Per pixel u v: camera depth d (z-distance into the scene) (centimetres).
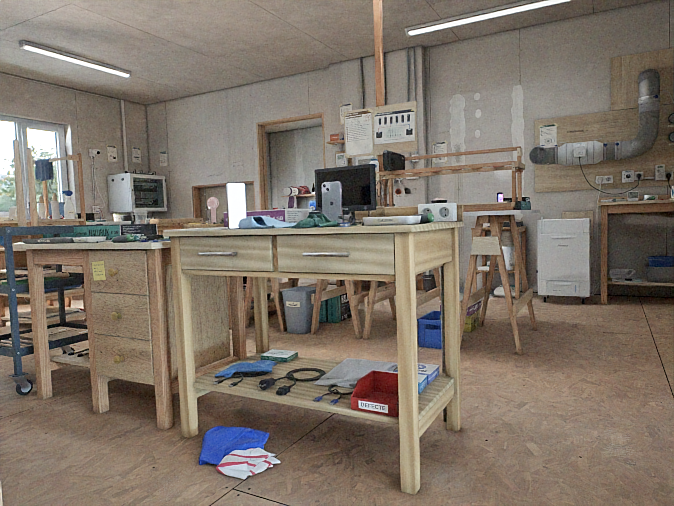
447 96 511.7
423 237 148.1
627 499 133.6
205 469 157.7
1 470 161.5
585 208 458.5
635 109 432.1
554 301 433.6
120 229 228.7
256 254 159.9
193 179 690.0
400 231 133.1
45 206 435.1
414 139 332.1
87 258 203.8
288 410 204.5
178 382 195.7
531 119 474.8
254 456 160.9
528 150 478.2
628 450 160.8
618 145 423.5
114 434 186.6
